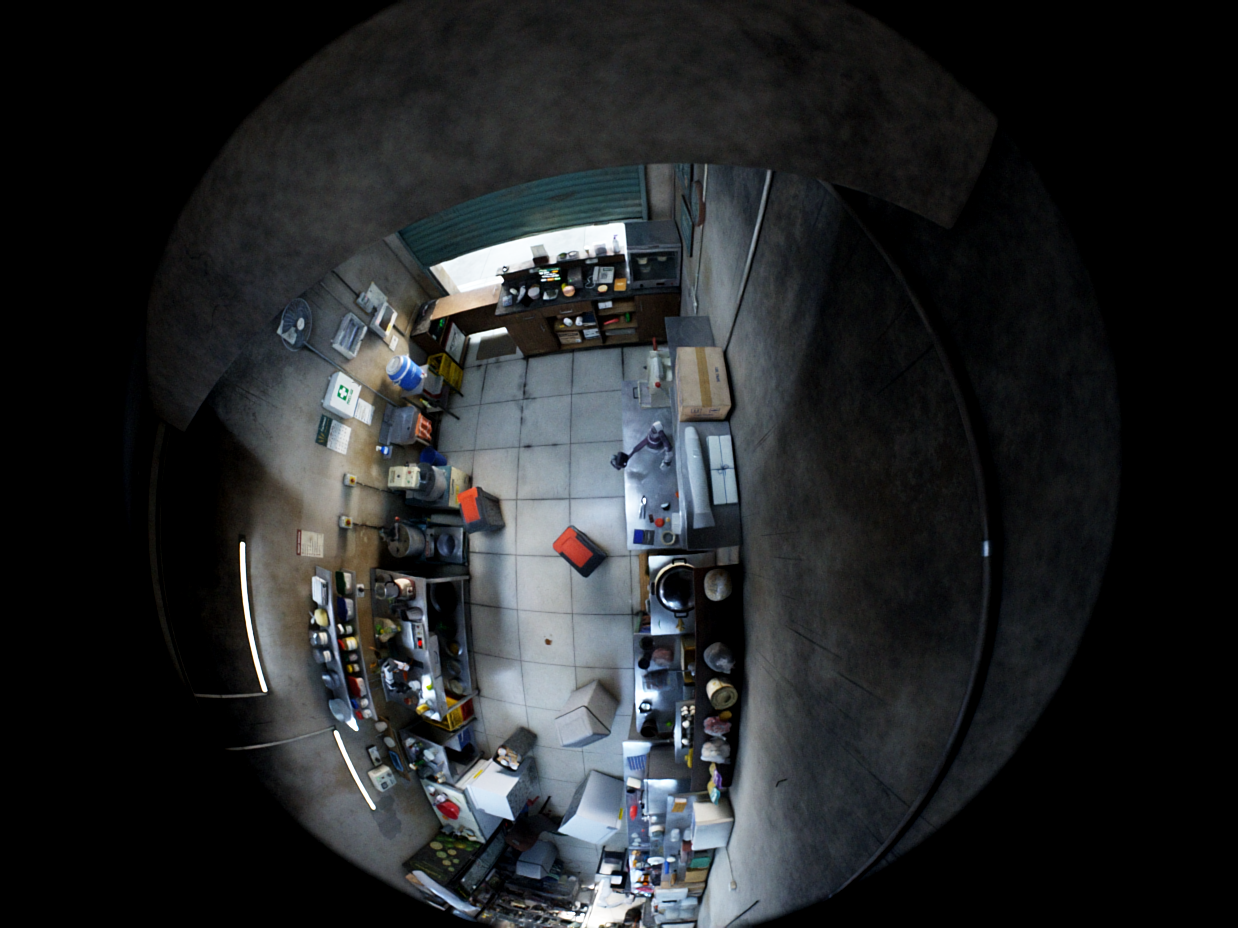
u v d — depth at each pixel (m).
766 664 0.925
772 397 0.955
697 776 1.004
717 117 0.144
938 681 0.182
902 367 0.351
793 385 0.788
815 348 0.636
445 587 2.820
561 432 3.427
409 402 3.062
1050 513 0.077
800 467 0.781
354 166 0.125
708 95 0.124
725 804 0.847
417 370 2.824
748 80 0.102
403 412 2.882
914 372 0.325
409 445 3.086
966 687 0.115
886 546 0.402
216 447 0.752
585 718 1.859
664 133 0.165
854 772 0.241
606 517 3.095
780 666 0.796
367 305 2.227
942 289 0.224
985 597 0.147
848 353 0.504
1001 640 0.100
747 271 0.964
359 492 2.262
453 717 2.111
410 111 0.100
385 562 2.458
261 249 0.136
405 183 0.170
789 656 0.745
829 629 0.553
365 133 0.098
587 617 2.800
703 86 0.116
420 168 0.161
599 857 1.433
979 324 0.175
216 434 0.752
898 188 0.152
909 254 0.264
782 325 0.800
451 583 2.772
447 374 3.565
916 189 0.140
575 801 1.689
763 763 0.688
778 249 0.708
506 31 0.054
